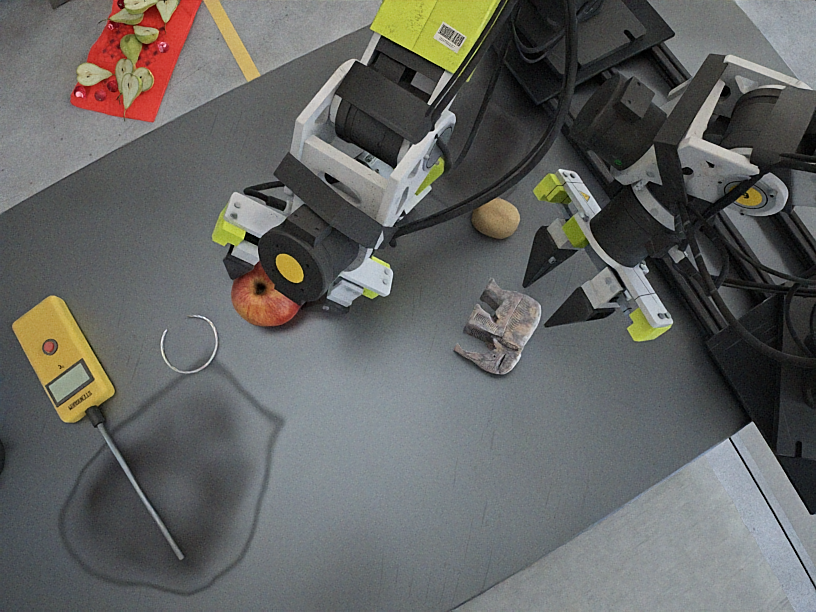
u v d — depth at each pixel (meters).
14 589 0.554
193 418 0.595
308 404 0.597
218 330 0.617
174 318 0.621
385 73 0.381
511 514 0.567
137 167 0.665
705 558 1.272
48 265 0.638
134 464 0.584
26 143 1.577
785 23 1.635
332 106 0.389
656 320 0.449
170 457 0.586
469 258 0.631
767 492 1.316
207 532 0.567
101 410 0.598
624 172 0.424
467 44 0.355
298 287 0.408
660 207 0.430
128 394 0.602
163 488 0.578
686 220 0.380
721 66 0.362
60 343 0.590
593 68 0.656
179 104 1.592
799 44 1.616
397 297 0.622
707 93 0.358
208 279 0.631
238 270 0.531
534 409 0.592
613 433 0.584
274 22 1.652
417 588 0.552
